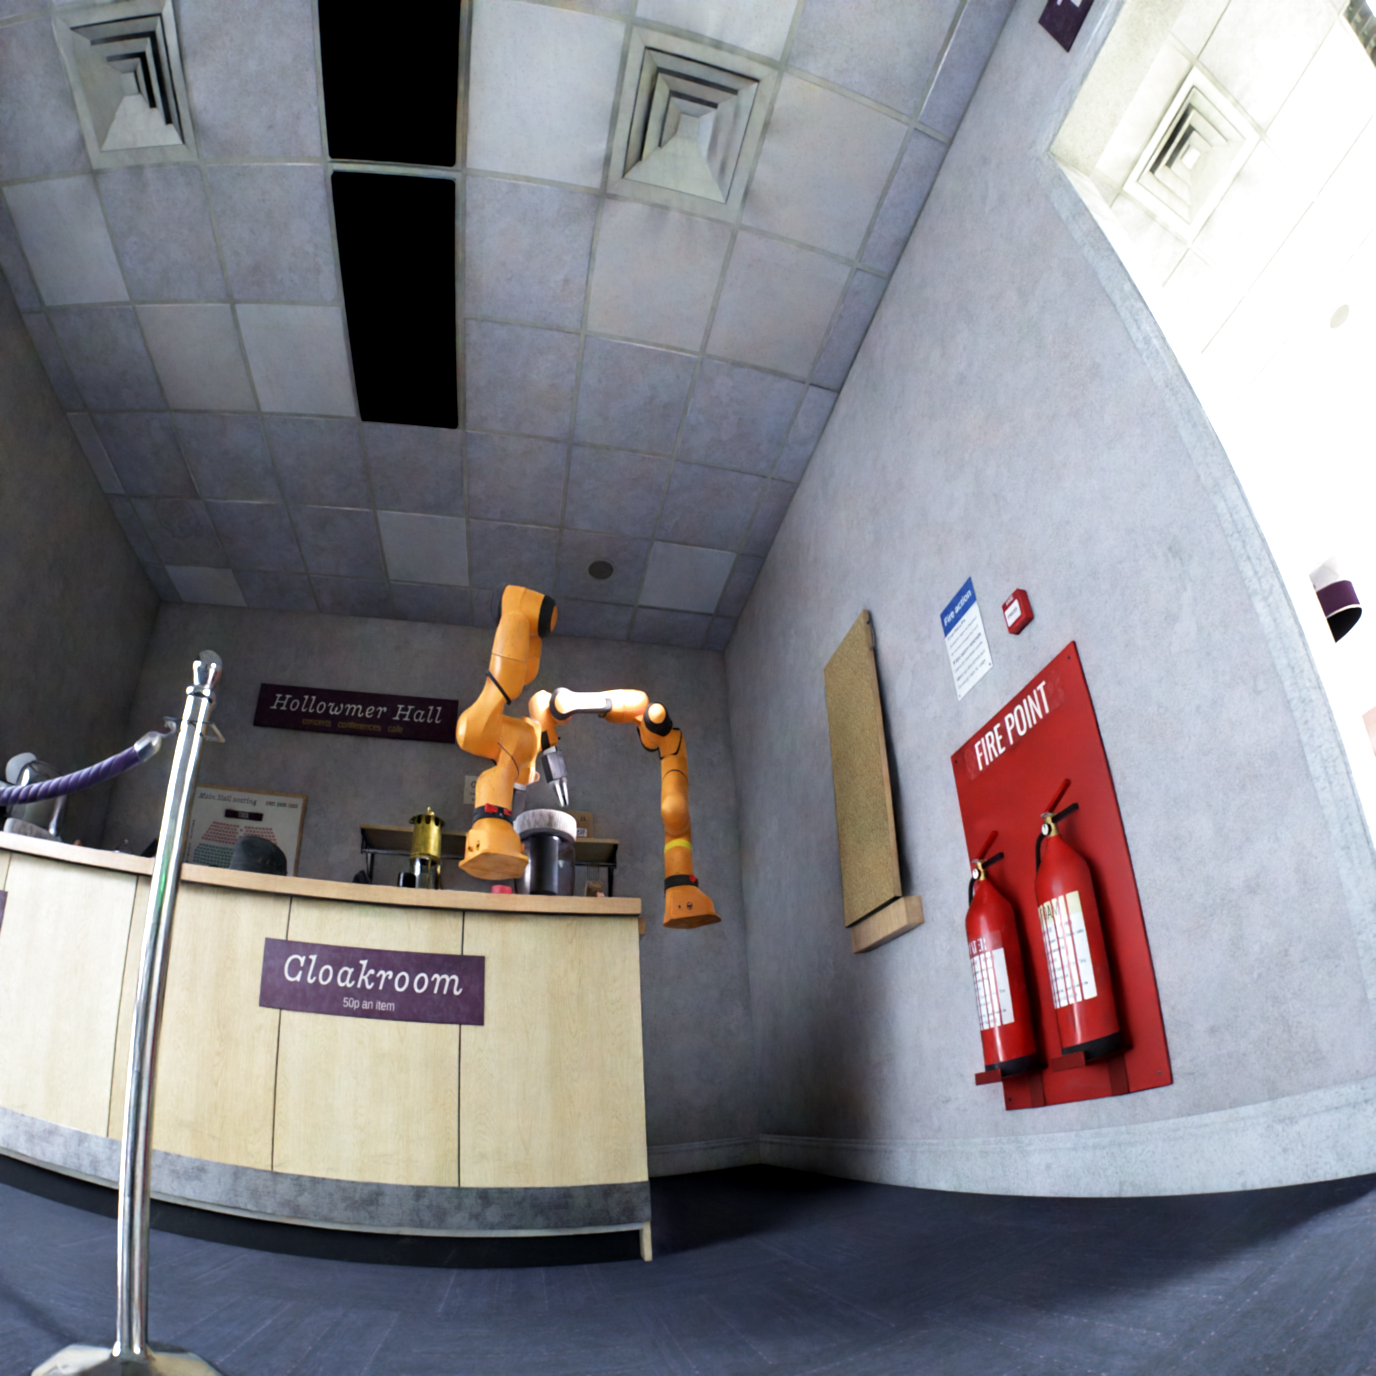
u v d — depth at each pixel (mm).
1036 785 1812
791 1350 946
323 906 1742
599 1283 1437
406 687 4240
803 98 2133
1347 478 3760
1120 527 1540
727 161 2336
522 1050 1773
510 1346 1000
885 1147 2419
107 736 3215
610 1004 1902
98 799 3110
